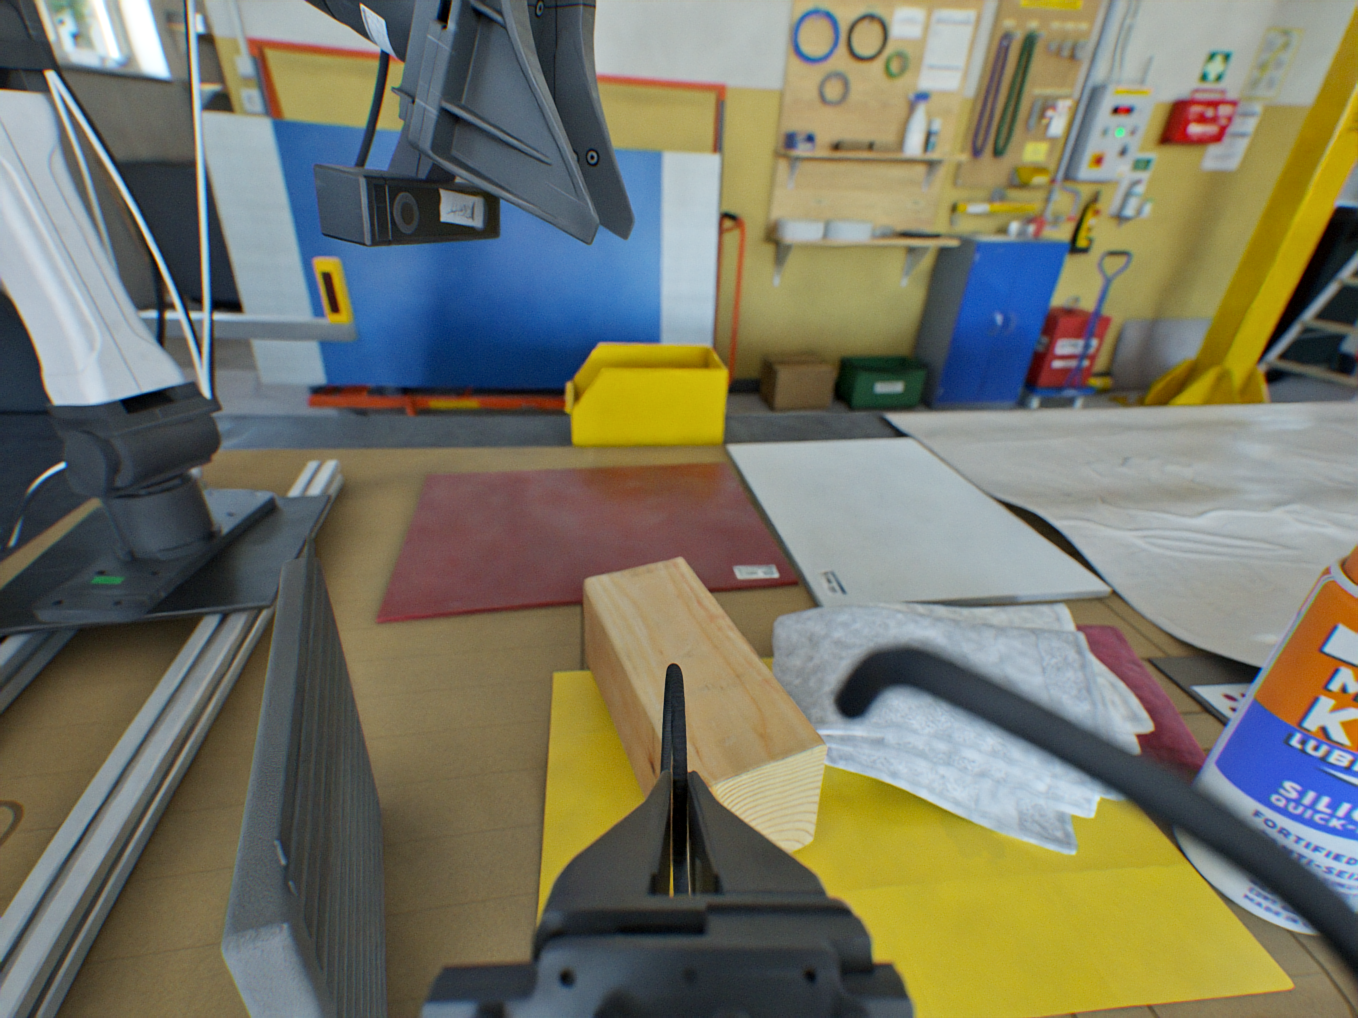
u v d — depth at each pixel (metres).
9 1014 0.298
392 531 0.718
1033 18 3.255
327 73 2.956
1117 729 0.464
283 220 2.695
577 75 0.343
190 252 4.755
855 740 0.436
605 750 0.466
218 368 3.811
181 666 0.482
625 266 2.942
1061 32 3.302
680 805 0.195
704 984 0.110
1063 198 3.696
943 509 0.804
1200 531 0.778
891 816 0.433
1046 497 0.850
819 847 0.411
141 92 4.806
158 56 5.068
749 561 0.687
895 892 0.389
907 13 3.161
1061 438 1.059
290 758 0.205
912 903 0.385
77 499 0.777
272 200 2.667
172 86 5.171
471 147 0.309
